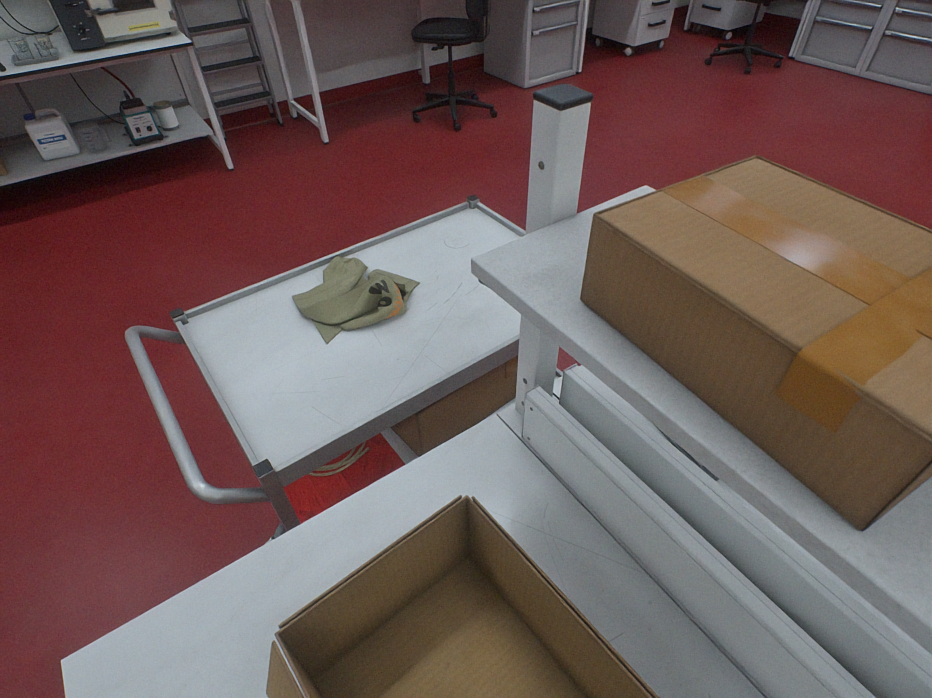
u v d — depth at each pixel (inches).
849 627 20.31
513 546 20.74
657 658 22.86
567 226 22.22
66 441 76.32
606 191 124.50
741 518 23.06
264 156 142.39
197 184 131.82
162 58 135.59
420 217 118.12
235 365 38.90
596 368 16.89
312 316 41.69
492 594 24.75
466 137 148.08
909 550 12.11
